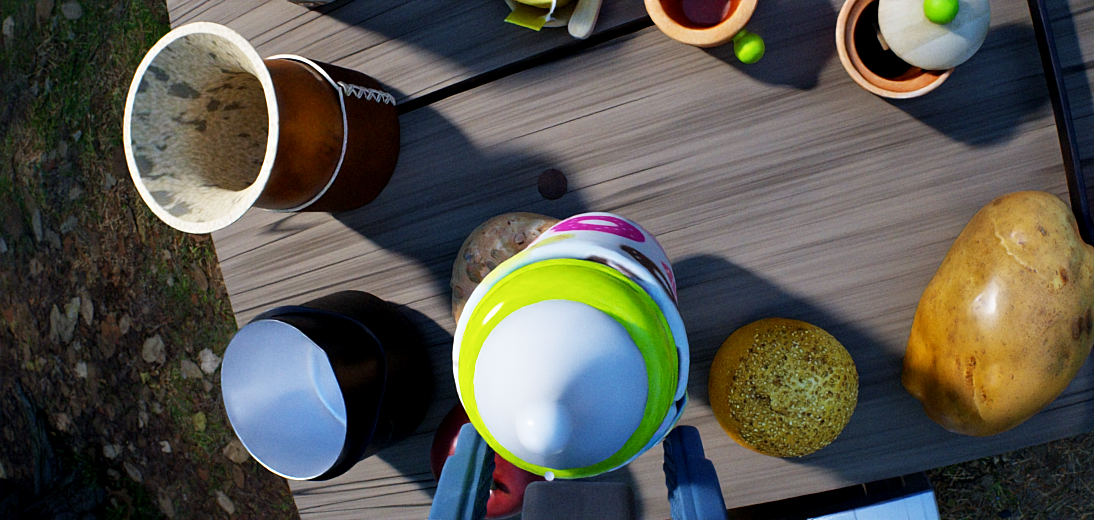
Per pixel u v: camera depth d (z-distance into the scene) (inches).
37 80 62.36
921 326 12.95
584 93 15.96
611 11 15.61
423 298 17.58
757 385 14.03
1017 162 13.44
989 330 11.42
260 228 18.84
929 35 11.74
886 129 14.18
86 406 63.79
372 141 16.13
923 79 12.42
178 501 61.15
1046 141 13.23
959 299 11.96
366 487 18.60
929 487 15.99
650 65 15.48
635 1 15.44
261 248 18.88
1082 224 12.51
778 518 17.51
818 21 14.36
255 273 19.02
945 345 12.16
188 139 14.51
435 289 17.46
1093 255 11.44
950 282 12.30
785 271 15.05
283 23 18.10
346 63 17.64
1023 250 11.36
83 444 64.49
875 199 14.37
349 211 17.97
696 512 7.86
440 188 17.18
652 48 15.43
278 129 12.57
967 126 13.68
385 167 16.99
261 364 16.47
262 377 16.56
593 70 15.86
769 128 14.88
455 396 17.57
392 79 17.31
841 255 14.68
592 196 16.13
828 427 13.87
